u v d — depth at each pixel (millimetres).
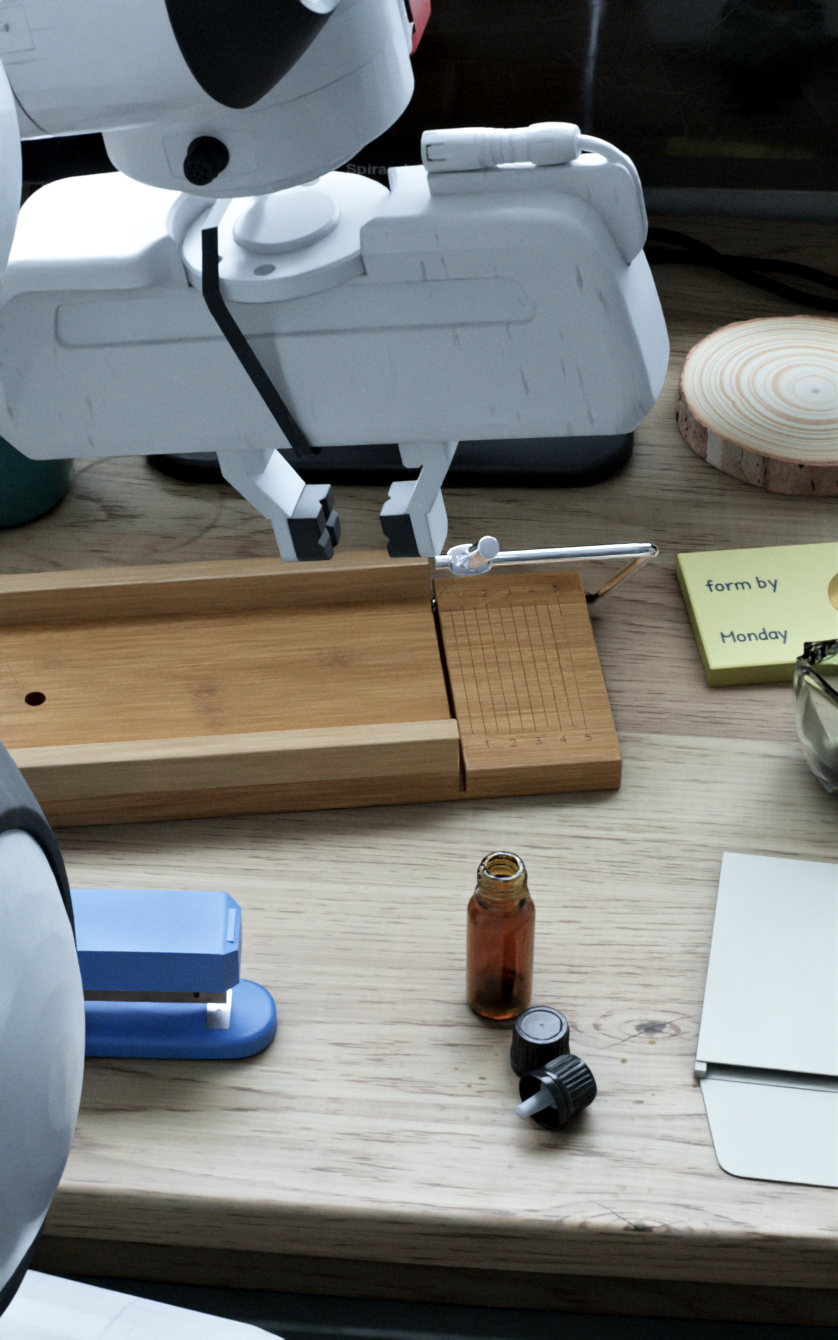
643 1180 1147
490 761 1289
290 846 1275
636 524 1429
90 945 1157
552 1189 1144
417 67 1397
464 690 1321
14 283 929
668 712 1336
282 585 1353
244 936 1238
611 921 1245
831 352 1498
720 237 1603
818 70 1394
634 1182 1147
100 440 967
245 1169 1150
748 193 1632
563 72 1397
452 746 1276
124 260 915
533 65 1395
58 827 1281
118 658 1334
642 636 1372
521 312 911
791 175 1430
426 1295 1211
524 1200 1140
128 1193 1142
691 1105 1174
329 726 1304
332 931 1240
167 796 1277
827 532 1426
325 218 922
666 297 1563
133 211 935
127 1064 1188
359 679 1325
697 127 1414
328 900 1253
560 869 1266
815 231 1609
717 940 1230
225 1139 1161
